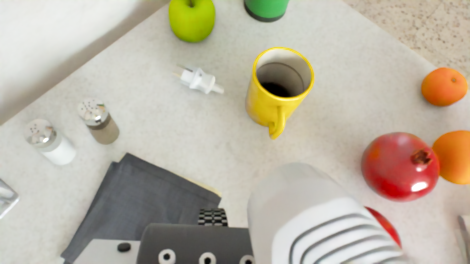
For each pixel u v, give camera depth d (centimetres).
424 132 52.2
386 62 56.7
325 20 59.0
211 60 53.5
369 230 7.3
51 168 44.5
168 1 62.4
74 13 47.0
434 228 46.4
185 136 48.1
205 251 12.1
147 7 58.7
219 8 57.7
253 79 42.1
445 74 50.9
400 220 46.4
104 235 41.2
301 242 7.1
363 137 50.8
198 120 49.3
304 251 7.4
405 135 42.8
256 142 48.8
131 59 52.2
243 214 44.6
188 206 43.5
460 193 48.8
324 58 55.8
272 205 7.4
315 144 49.6
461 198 48.5
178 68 52.3
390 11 160.8
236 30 56.3
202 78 49.0
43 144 37.9
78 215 42.6
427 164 39.2
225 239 12.6
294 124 50.5
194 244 12.3
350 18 59.7
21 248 40.5
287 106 42.8
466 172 43.7
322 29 58.1
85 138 46.6
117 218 42.1
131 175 44.3
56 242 41.1
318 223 7.0
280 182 7.8
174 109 49.6
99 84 50.0
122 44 53.0
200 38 52.2
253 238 7.6
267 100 42.2
